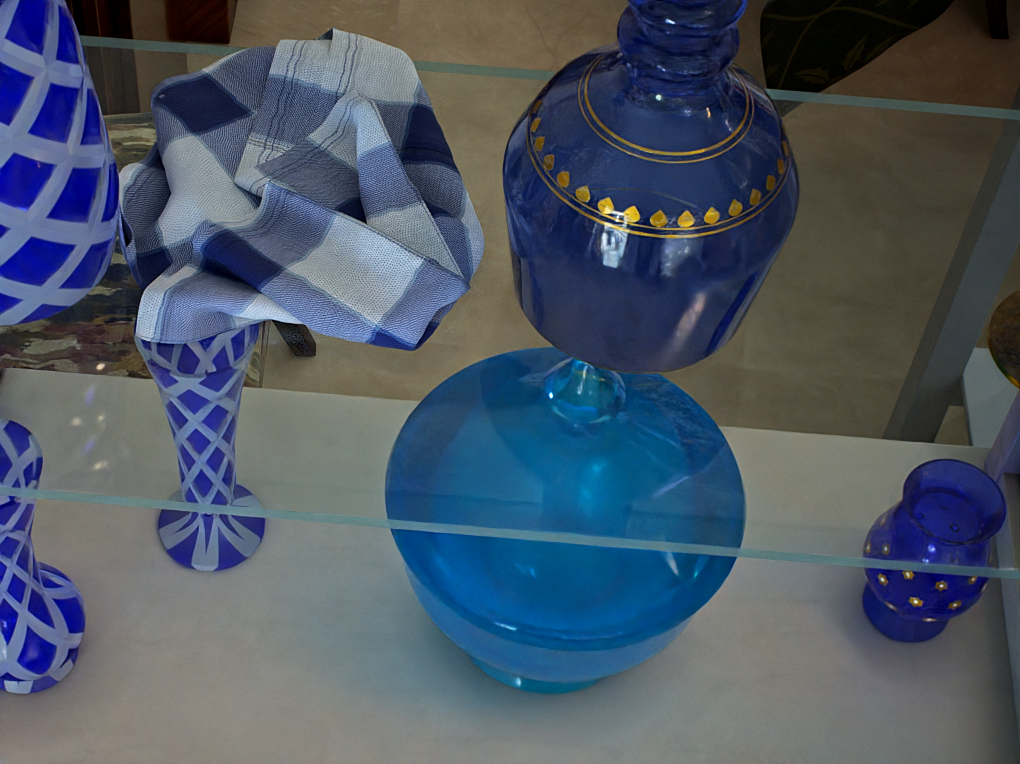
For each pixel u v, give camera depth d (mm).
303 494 1510
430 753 1379
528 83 2884
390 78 1216
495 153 2795
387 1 2984
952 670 1430
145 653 1422
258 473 1520
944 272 2682
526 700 1407
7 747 1373
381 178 1145
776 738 1393
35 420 1545
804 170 2792
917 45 2958
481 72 2895
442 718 1396
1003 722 1404
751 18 2984
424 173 1169
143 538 1482
